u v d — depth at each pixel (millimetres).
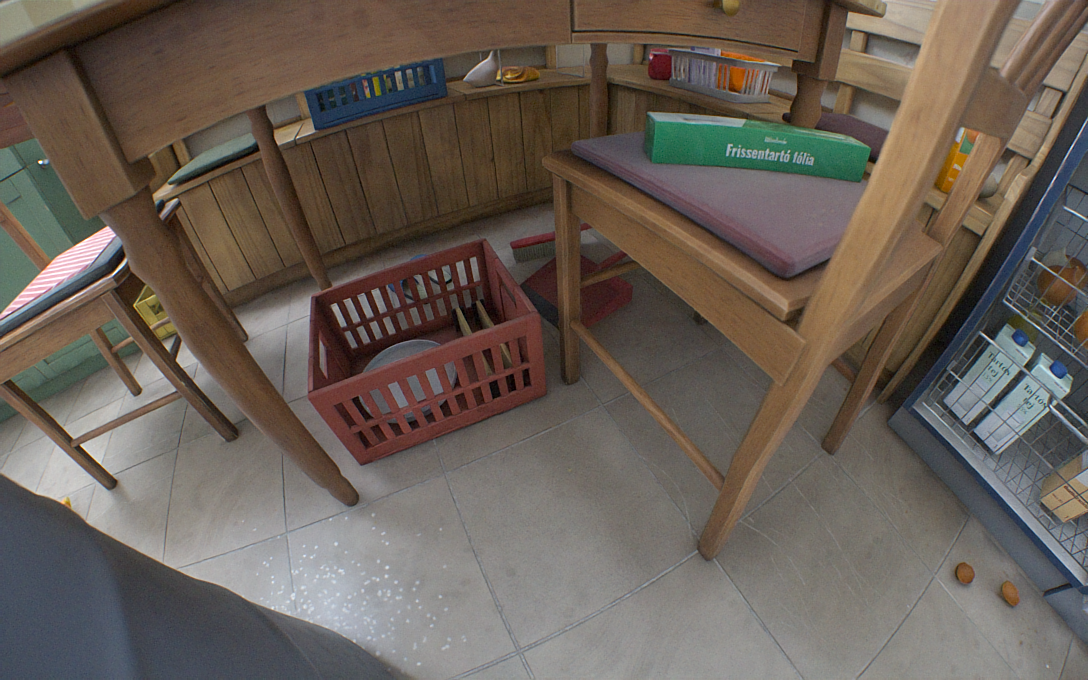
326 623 476
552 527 603
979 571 419
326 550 565
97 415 759
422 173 1152
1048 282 354
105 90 158
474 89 1078
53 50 115
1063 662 262
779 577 506
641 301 1004
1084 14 106
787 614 462
